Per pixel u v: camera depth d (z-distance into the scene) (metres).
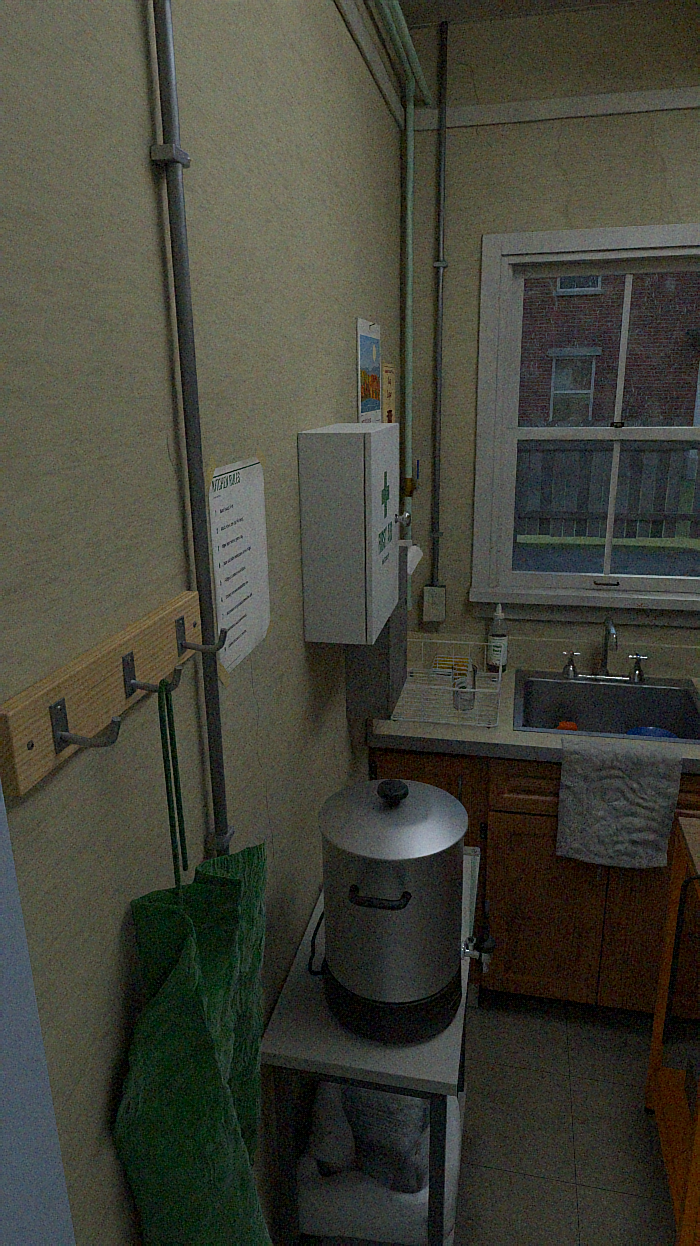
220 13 0.944
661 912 2.101
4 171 0.575
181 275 0.827
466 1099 2.059
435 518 2.486
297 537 1.377
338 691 1.759
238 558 1.086
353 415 1.778
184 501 0.909
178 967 0.783
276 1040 1.264
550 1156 1.905
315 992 1.363
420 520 2.524
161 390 0.838
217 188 0.960
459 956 1.286
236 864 0.901
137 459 0.793
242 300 1.061
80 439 0.690
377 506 1.403
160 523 0.851
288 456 1.302
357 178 1.706
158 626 0.815
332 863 1.209
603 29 2.049
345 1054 1.236
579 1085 2.095
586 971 2.201
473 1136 1.958
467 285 2.295
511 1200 1.804
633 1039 2.238
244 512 1.103
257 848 0.917
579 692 2.442
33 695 0.612
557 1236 1.727
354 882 1.179
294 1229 1.371
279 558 1.279
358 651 1.794
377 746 2.116
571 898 2.150
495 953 2.248
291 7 1.208
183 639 0.873
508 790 2.102
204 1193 0.842
